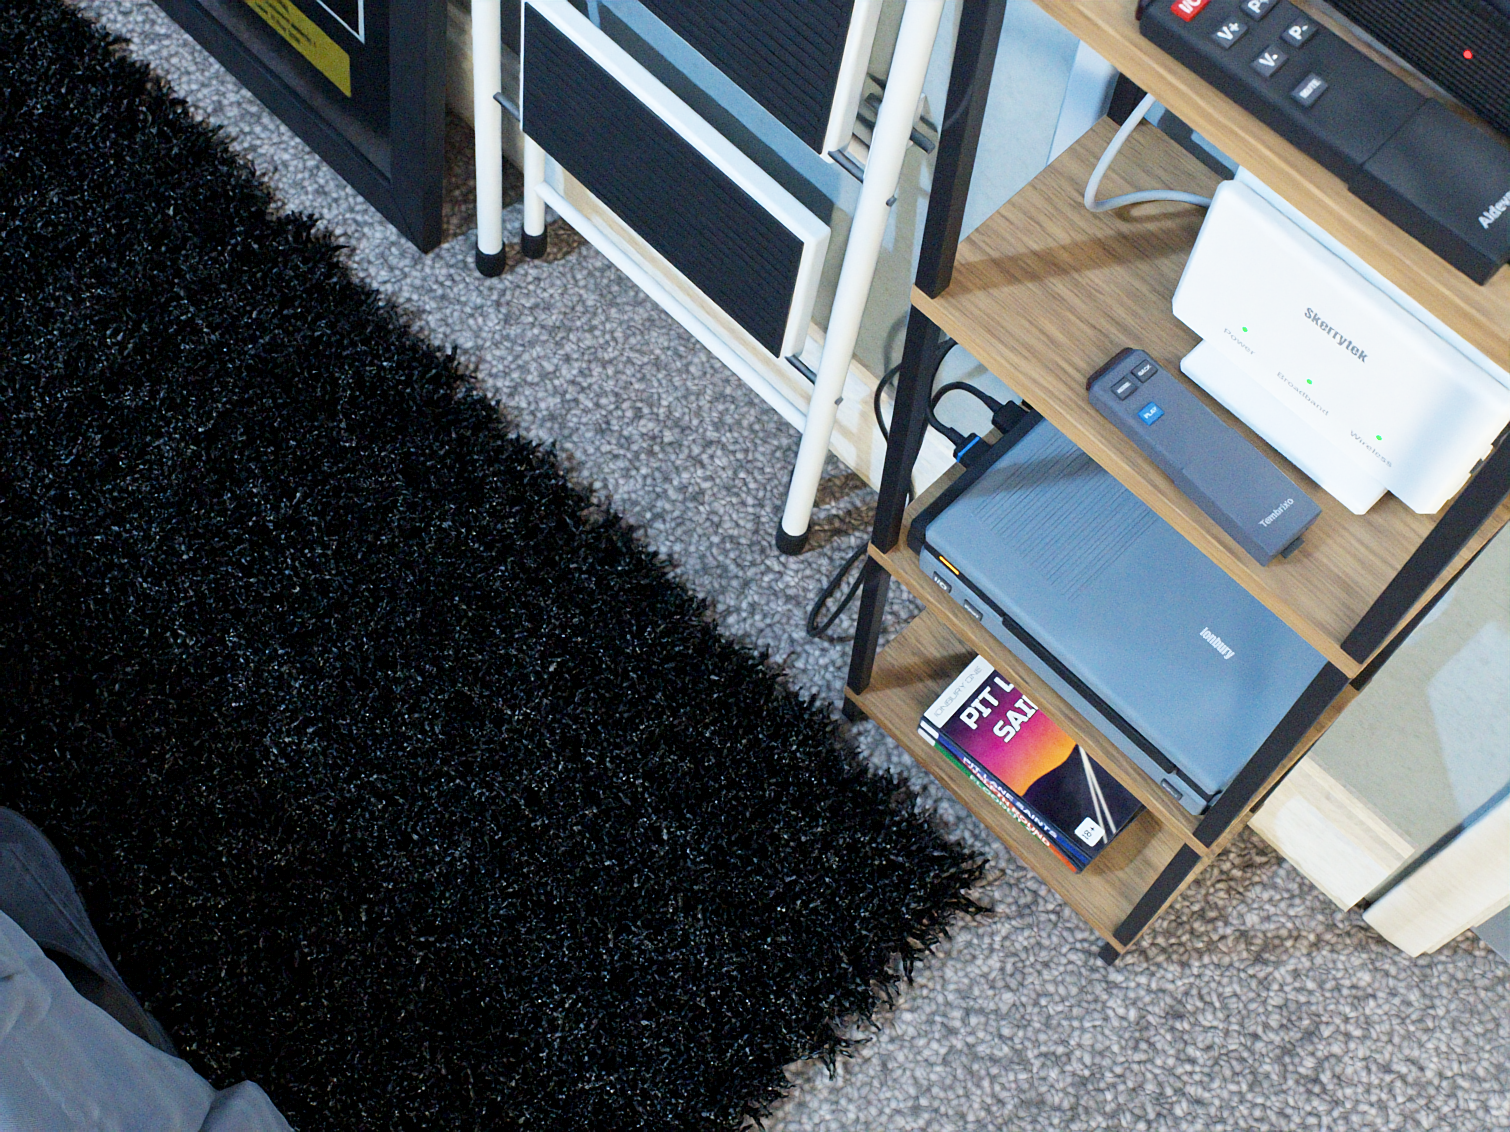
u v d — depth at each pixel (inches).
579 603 68.30
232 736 66.27
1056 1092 63.50
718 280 62.17
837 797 65.94
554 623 67.42
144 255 72.93
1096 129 44.25
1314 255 37.40
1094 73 45.22
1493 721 52.61
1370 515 40.79
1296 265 37.65
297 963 63.25
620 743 66.11
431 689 66.84
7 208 74.18
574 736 66.60
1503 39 29.34
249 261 73.18
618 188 63.33
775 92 53.78
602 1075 61.89
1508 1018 64.54
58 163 74.75
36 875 62.83
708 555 70.32
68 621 68.38
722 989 63.61
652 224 63.05
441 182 72.05
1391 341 37.09
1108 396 41.04
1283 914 65.71
